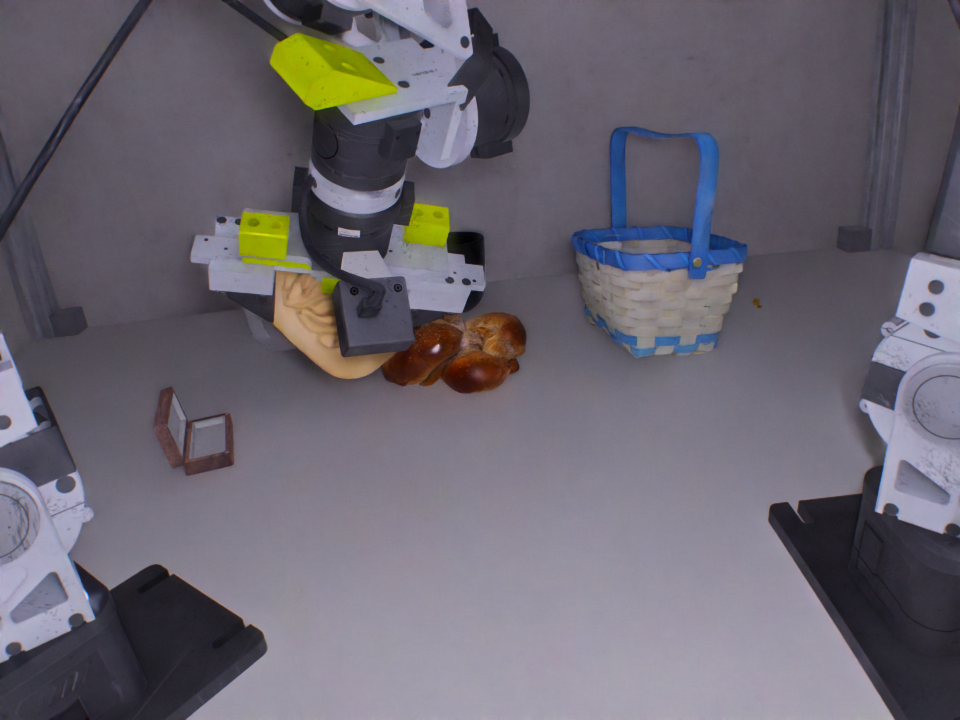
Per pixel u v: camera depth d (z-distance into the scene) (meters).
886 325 0.311
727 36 1.080
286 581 0.441
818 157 1.175
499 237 1.175
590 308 0.776
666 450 0.551
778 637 0.359
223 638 0.387
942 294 0.277
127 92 1.020
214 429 0.644
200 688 0.348
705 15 1.064
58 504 0.292
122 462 0.611
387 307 0.397
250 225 0.417
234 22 0.999
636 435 0.578
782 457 0.524
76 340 0.970
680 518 0.467
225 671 0.359
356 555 0.462
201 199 1.097
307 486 0.549
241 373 0.789
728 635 0.365
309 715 0.340
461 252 0.861
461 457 0.571
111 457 0.622
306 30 1.016
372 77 0.336
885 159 0.975
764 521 0.454
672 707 0.326
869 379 0.320
